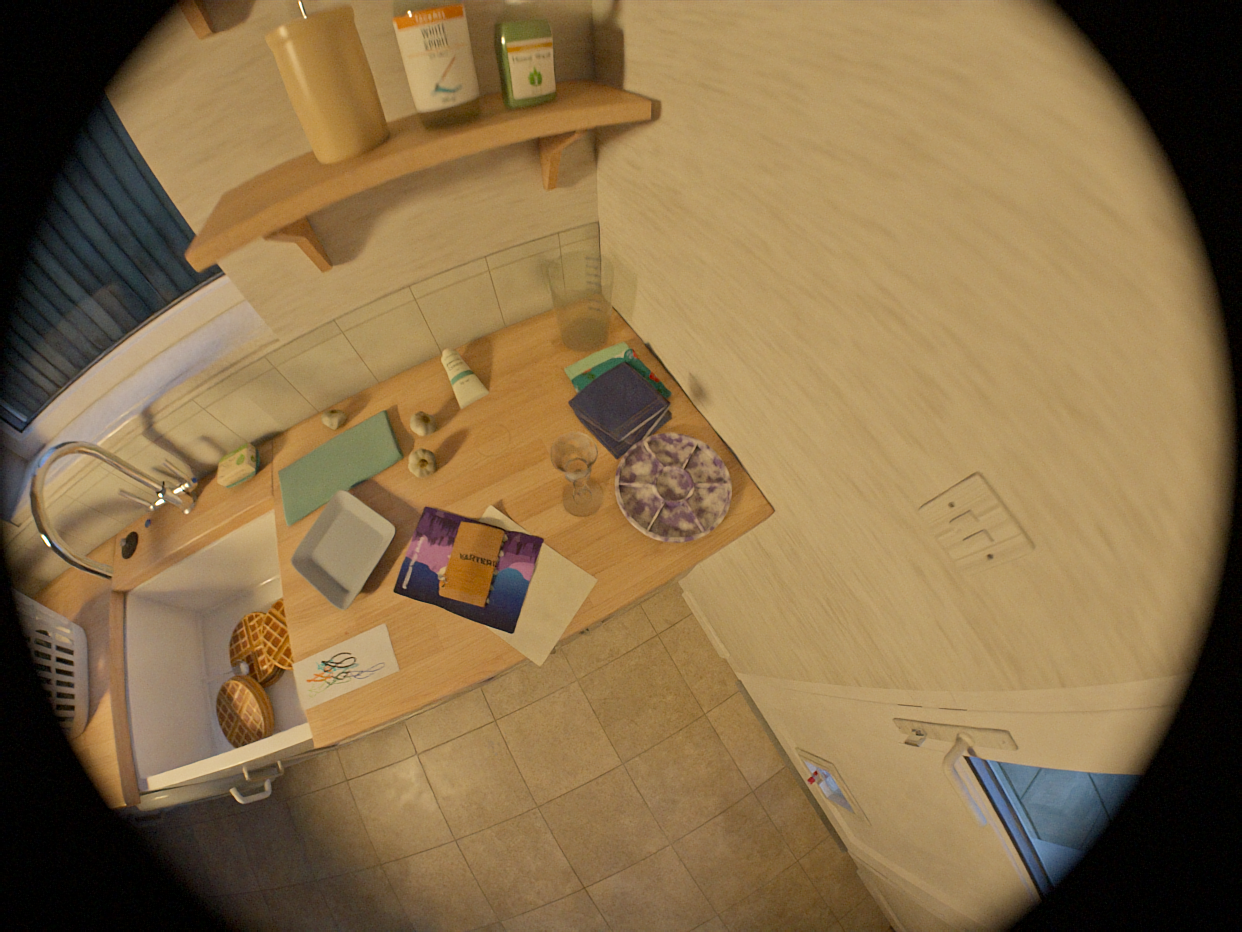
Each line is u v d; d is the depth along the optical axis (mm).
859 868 813
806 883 818
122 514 509
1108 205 105
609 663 1250
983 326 212
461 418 679
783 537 603
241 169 324
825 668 627
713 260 468
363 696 438
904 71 168
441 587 521
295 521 563
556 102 375
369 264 540
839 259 305
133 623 480
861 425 367
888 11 148
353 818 907
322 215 439
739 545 775
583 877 869
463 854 889
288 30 186
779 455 526
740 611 927
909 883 538
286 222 288
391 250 544
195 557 563
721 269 463
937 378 266
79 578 453
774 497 582
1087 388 156
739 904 801
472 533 559
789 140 282
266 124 305
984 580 276
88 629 402
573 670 1237
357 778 987
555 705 1174
